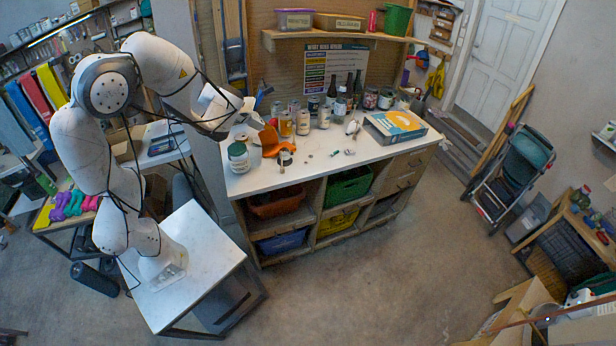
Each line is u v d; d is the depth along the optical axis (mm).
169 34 659
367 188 1206
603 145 580
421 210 1746
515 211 1591
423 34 2302
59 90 516
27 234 1194
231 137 1015
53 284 940
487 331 629
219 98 571
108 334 833
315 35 760
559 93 902
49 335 637
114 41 1801
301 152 933
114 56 234
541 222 1004
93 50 1784
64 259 1147
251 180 811
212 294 1024
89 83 192
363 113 1202
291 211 1159
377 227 1642
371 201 1239
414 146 985
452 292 1158
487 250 1357
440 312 1065
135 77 269
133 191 428
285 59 975
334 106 1055
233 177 821
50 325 693
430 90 2371
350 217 1366
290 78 1059
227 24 731
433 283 1241
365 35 819
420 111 2555
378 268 1383
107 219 339
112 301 1028
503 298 910
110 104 233
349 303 1208
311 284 1318
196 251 686
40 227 583
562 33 694
